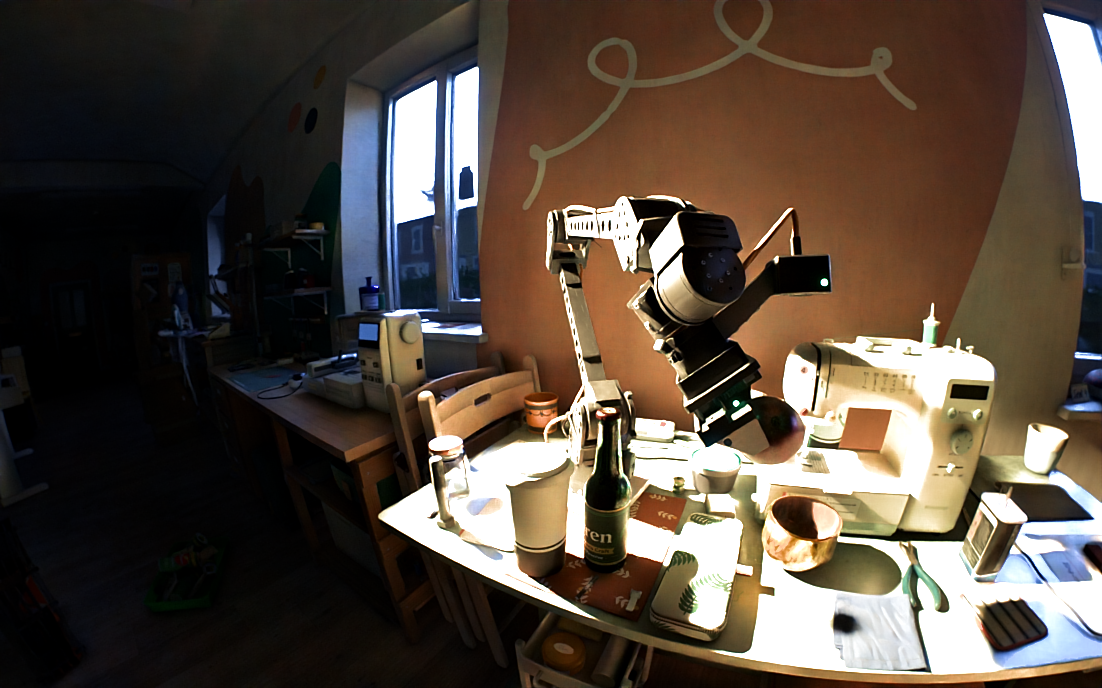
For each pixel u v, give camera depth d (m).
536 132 1.018
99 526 0.950
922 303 0.611
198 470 1.747
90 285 4.070
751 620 0.314
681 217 0.248
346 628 0.912
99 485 1.259
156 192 3.331
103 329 4.418
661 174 0.873
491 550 0.475
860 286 0.686
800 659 0.247
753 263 0.806
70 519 0.885
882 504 0.378
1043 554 0.206
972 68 0.407
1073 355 0.381
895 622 0.241
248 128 2.236
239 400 1.459
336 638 0.862
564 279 0.723
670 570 0.384
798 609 0.312
